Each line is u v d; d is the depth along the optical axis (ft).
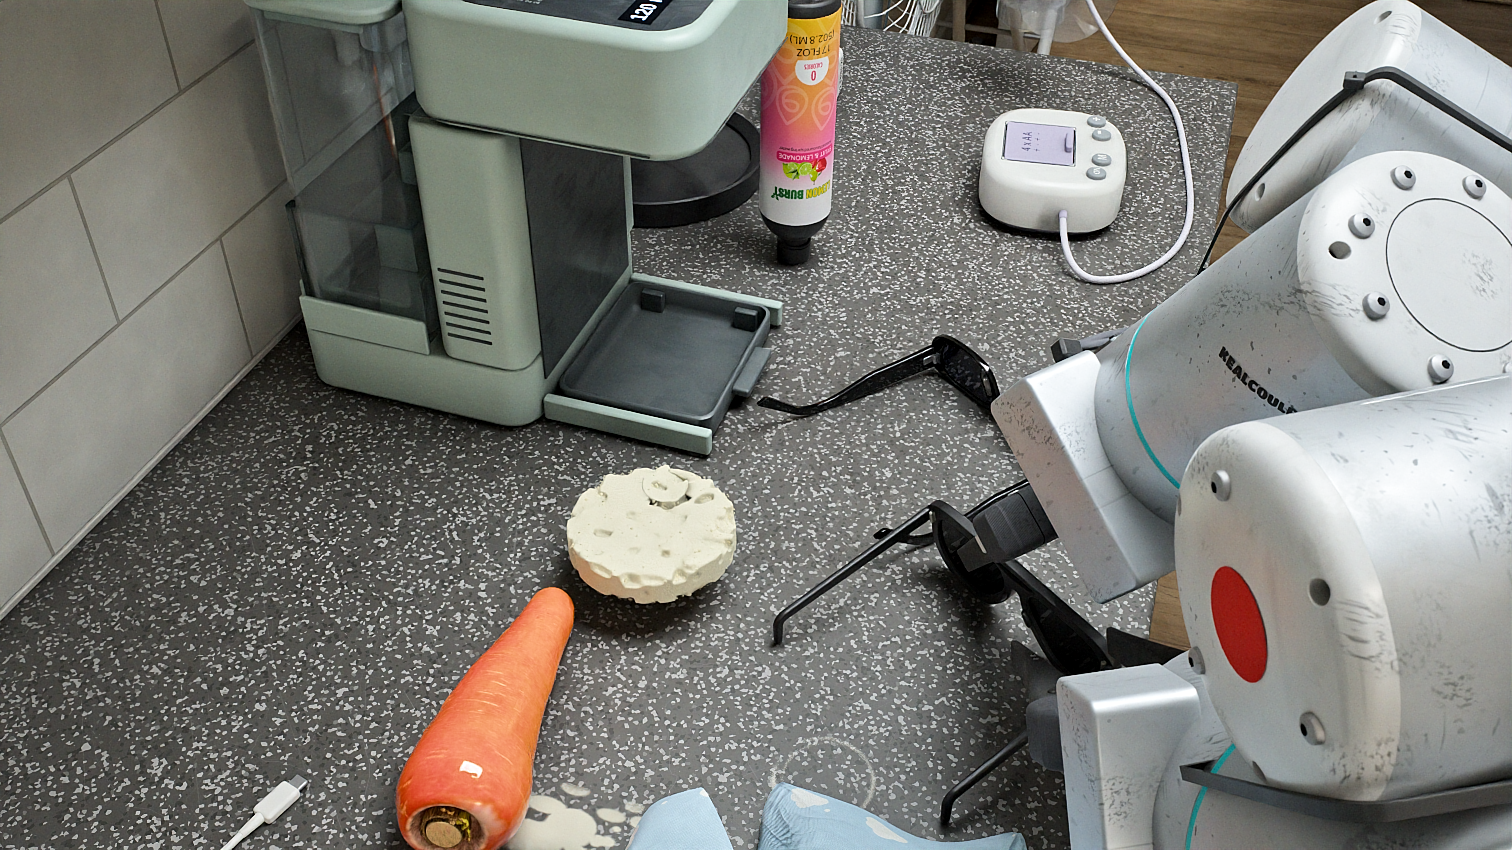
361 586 2.703
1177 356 1.715
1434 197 1.536
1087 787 1.517
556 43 2.422
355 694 2.505
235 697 2.497
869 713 2.487
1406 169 1.529
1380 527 1.064
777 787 2.283
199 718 2.462
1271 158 1.776
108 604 2.660
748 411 3.116
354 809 2.325
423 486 2.918
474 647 2.591
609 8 2.448
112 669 2.542
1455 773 1.103
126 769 2.380
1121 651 2.192
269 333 3.255
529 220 2.783
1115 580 1.873
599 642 2.603
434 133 2.622
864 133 4.077
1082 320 3.392
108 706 2.480
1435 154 1.669
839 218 3.726
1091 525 1.875
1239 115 10.512
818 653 2.590
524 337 2.898
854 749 2.428
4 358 2.509
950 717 2.483
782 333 3.337
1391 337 1.461
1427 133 1.666
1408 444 1.115
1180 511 1.310
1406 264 1.493
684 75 2.420
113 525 2.820
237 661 2.559
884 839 2.138
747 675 2.549
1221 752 1.411
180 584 2.701
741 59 2.618
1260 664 1.171
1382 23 1.714
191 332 2.986
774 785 2.370
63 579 2.708
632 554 2.571
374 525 2.829
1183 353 1.703
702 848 2.103
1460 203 1.542
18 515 2.623
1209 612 1.258
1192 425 1.711
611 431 3.030
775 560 2.769
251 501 2.877
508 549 2.782
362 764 2.393
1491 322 1.499
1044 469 1.923
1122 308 3.431
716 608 2.671
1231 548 1.189
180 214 2.874
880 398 3.156
